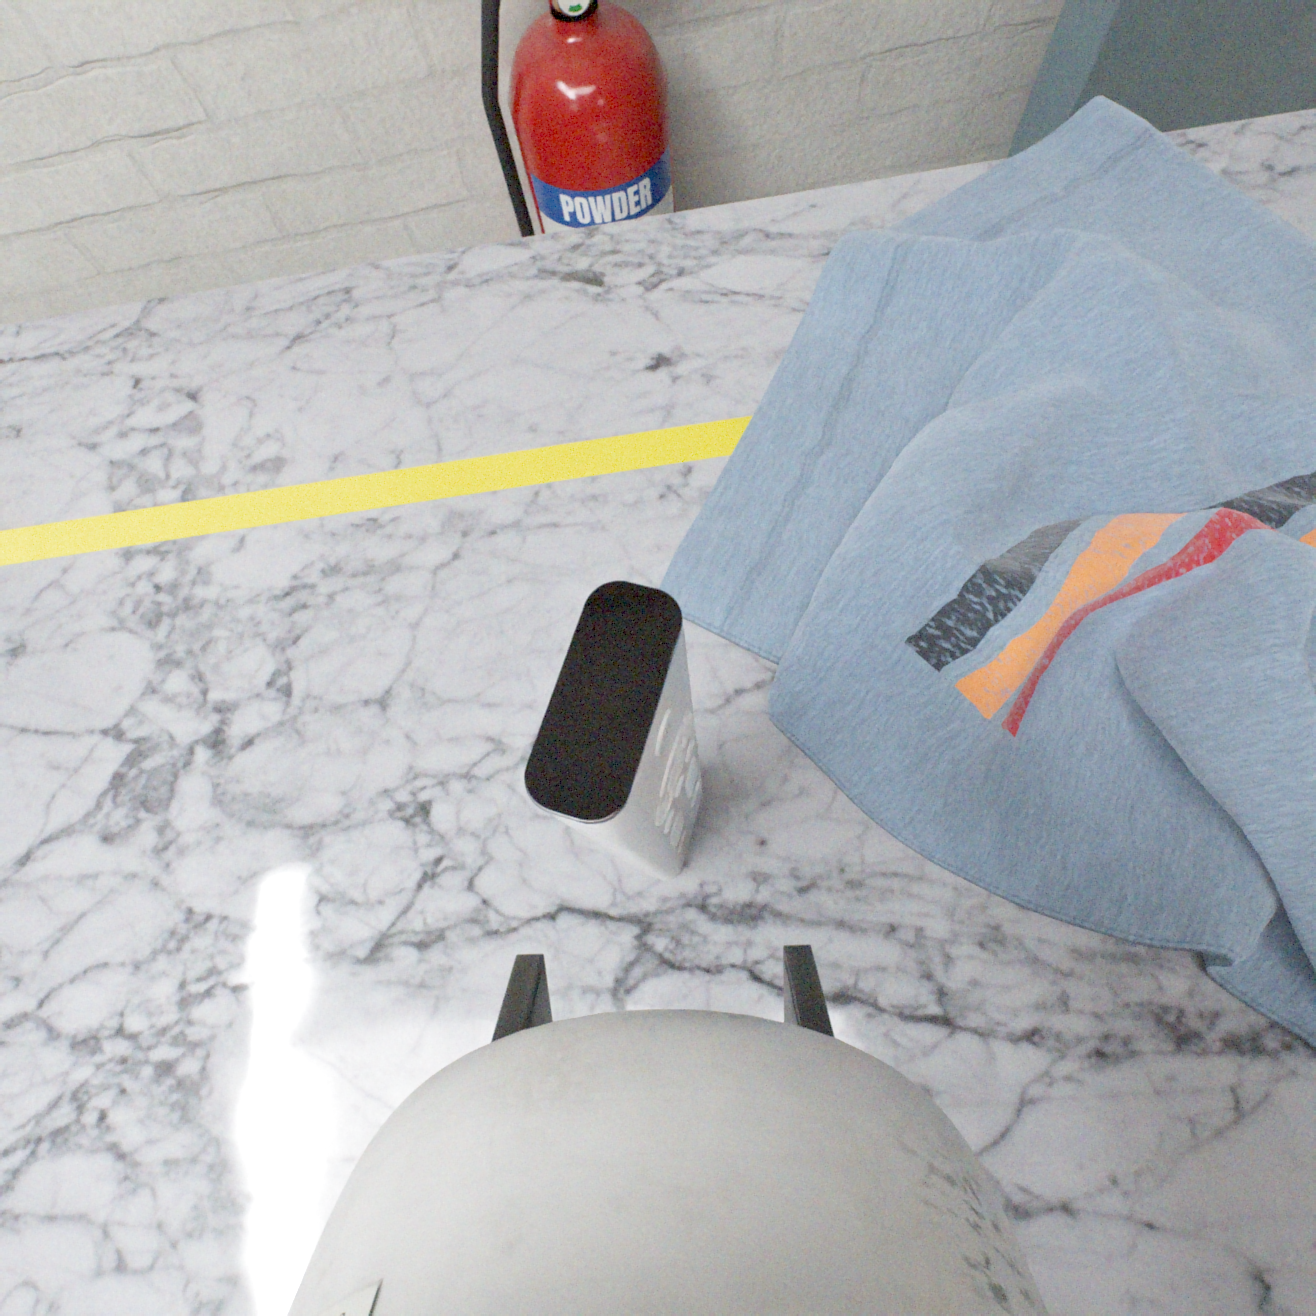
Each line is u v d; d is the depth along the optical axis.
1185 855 0.244
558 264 0.384
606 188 0.669
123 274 0.852
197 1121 0.263
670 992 0.262
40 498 0.364
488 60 0.614
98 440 0.373
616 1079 0.073
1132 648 0.265
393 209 0.831
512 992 0.106
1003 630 0.250
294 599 0.331
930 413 0.322
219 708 0.316
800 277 0.366
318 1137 0.257
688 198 0.876
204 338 0.390
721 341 0.358
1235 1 0.446
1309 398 0.282
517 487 0.340
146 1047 0.273
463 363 0.368
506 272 0.386
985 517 0.269
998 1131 0.240
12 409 0.386
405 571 0.330
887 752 0.267
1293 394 0.284
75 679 0.328
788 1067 0.075
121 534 0.352
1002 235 0.354
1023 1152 0.237
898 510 0.271
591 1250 0.058
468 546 0.332
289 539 0.342
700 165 0.840
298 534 0.342
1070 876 0.256
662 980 0.264
